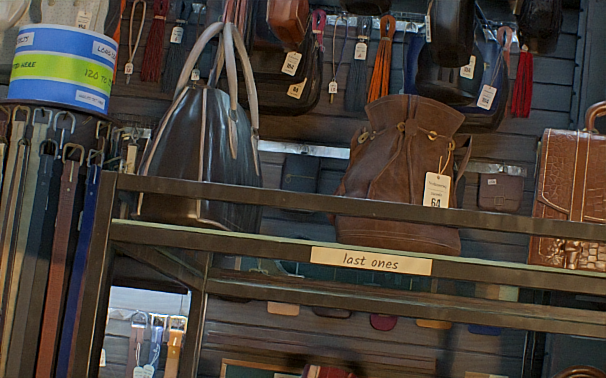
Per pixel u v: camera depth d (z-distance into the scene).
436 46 3.463
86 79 3.608
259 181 2.211
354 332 4.259
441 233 2.012
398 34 4.392
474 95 3.847
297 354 4.271
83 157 3.516
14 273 3.465
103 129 3.606
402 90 4.326
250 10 3.767
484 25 4.370
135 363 4.295
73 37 3.602
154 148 2.037
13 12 3.809
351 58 4.399
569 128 4.030
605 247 1.951
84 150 3.518
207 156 2.027
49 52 3.592
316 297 2.555
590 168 1.971
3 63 3.965
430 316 2.522
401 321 4.246
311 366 2.244
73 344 3.516
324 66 4.407
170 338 4.289
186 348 2.568
